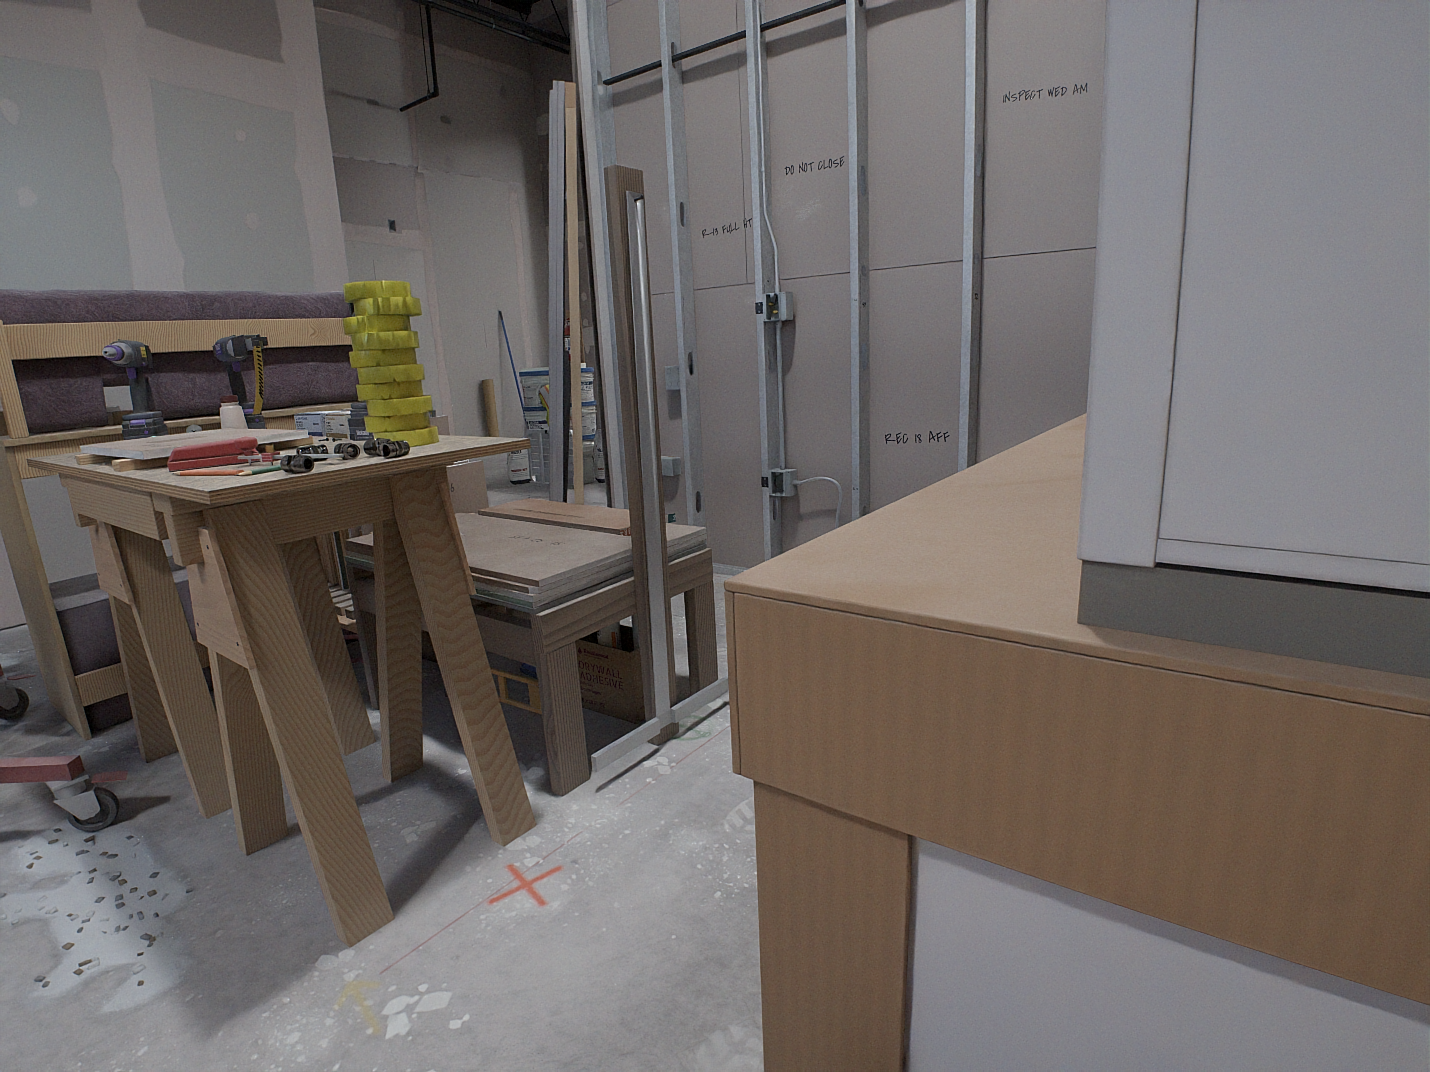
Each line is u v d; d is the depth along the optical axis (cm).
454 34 757.3
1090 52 211.3
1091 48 210.9
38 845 154.6
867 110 254.4
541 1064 102.2
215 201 347.5
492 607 260.0
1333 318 15.2
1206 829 18.1
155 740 189.1
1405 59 13.5
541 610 158.5
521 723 203.1
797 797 26.7
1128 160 16.8
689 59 291.6
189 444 131.9
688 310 315.0
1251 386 16.4
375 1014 111.3
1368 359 15.0
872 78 251.0
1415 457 14.9
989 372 251.0
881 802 23.9
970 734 21.5
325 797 125.5
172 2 321.2
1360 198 14.5
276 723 121.2
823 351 286.5
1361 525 15.7
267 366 236.6
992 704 20.8
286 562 184.7
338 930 126.0
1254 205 15.6
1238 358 16.4
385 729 171.2
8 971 119.8
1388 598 15.8
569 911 132.0
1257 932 17.8
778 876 28.2
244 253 361.0
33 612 208.0
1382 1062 17.6
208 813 164.1
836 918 26.9
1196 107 15.8
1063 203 225.5
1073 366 234.8
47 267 299.2
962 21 229.8
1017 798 21.0
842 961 27.2
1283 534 16.7
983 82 229.9
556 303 328.9
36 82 287.2
